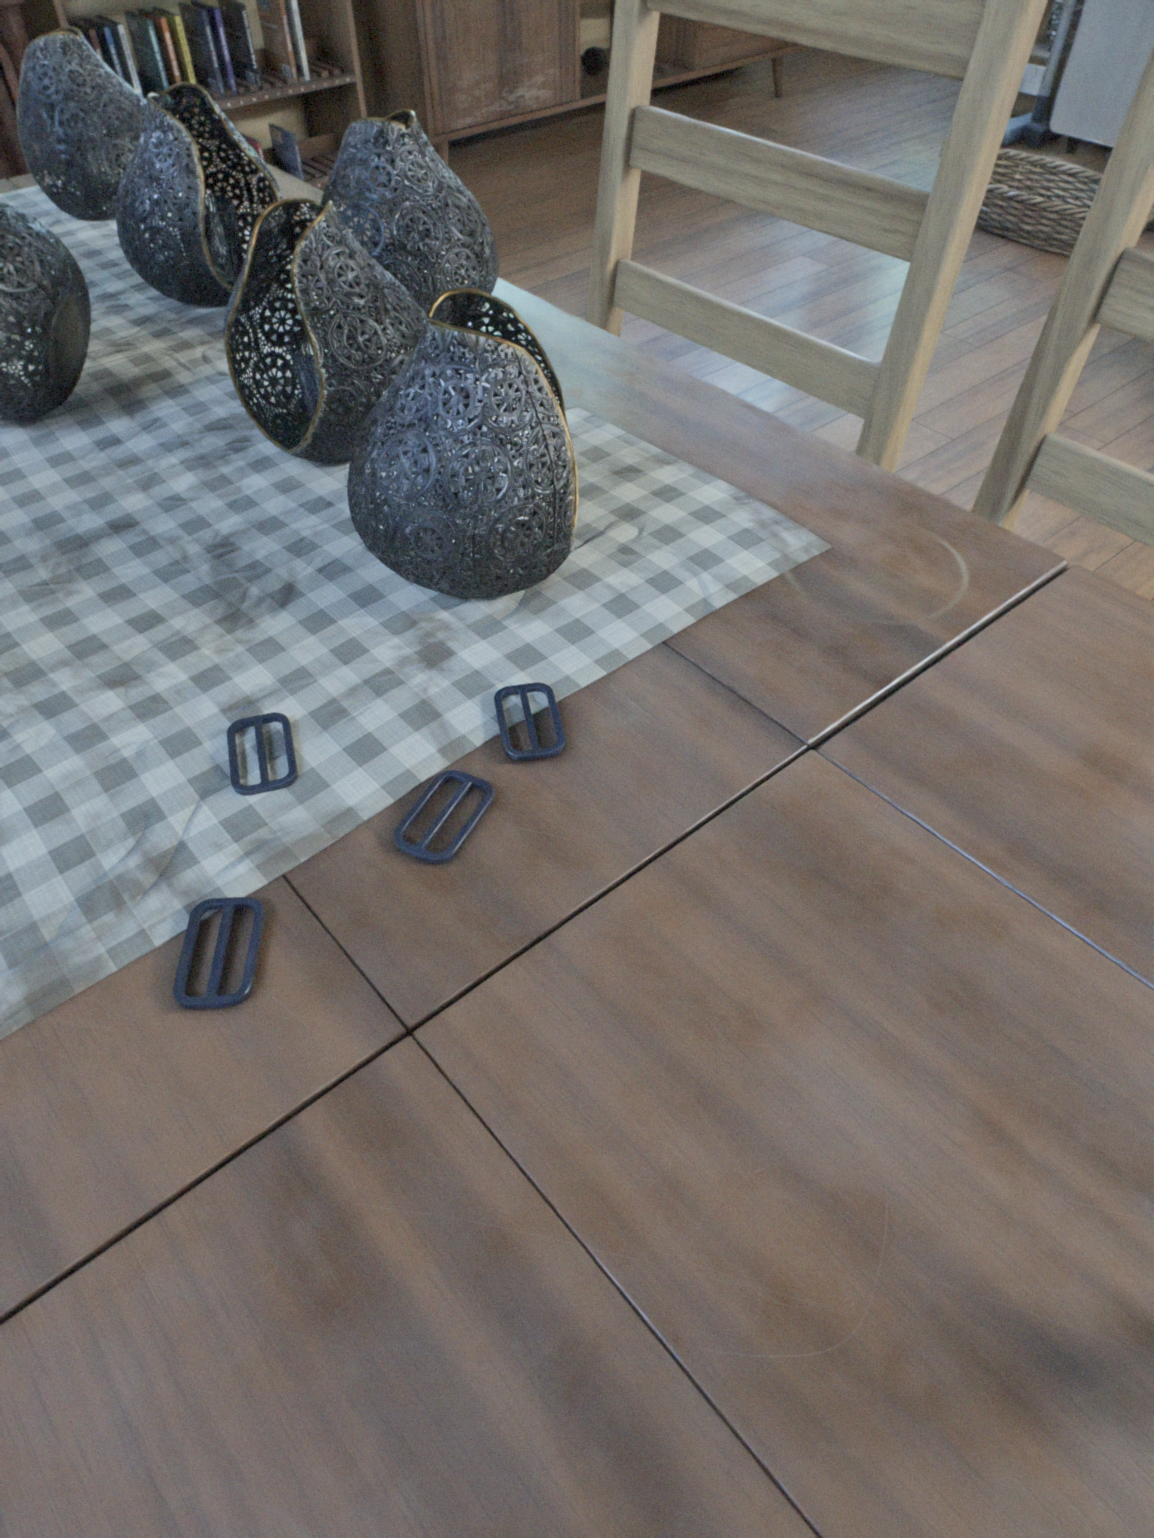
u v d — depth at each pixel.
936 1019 0.351
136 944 0.373
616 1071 0.339
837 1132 0.324
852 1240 0.301
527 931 0.377
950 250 0.832
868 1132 0.324
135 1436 0.270
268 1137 0.325
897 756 0.436
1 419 0.624
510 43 2.967
